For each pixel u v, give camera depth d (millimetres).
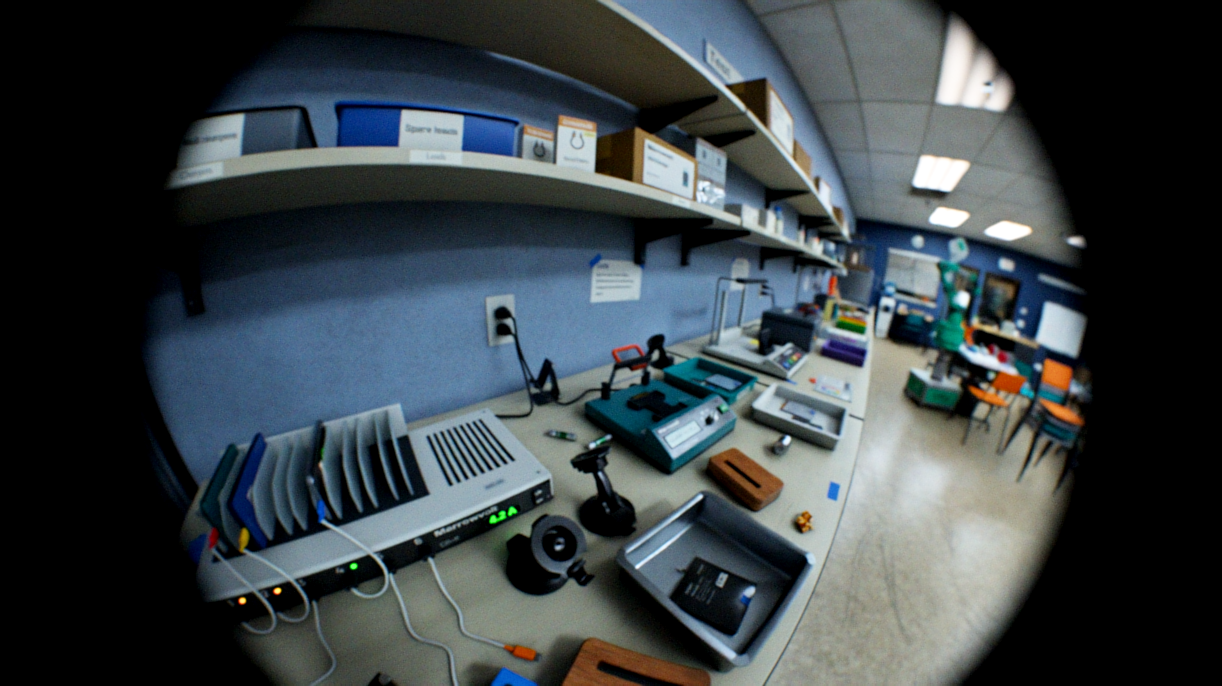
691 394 751
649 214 736
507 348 698
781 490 399
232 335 281
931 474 1444
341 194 300
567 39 402
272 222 293
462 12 285
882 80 1147
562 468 473
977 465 1395
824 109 1826
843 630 708
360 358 468
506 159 318
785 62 1361
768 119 771
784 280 2038
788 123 909
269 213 284
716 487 438
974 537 860
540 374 687
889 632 627
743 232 885
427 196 424
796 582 227
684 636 214
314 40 209
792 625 216
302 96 247
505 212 597
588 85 612
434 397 598
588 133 436
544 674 182
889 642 589
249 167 132
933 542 949
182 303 198
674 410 585
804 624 780
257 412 331
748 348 1046
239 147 123
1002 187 1512
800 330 1120
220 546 138
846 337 1444
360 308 448
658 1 628
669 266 1034
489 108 487
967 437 1771
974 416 2109
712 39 848
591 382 796
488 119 297
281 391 364
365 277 441
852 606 794
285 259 327
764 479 414
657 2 627
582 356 871
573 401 682
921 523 1092
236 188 147
